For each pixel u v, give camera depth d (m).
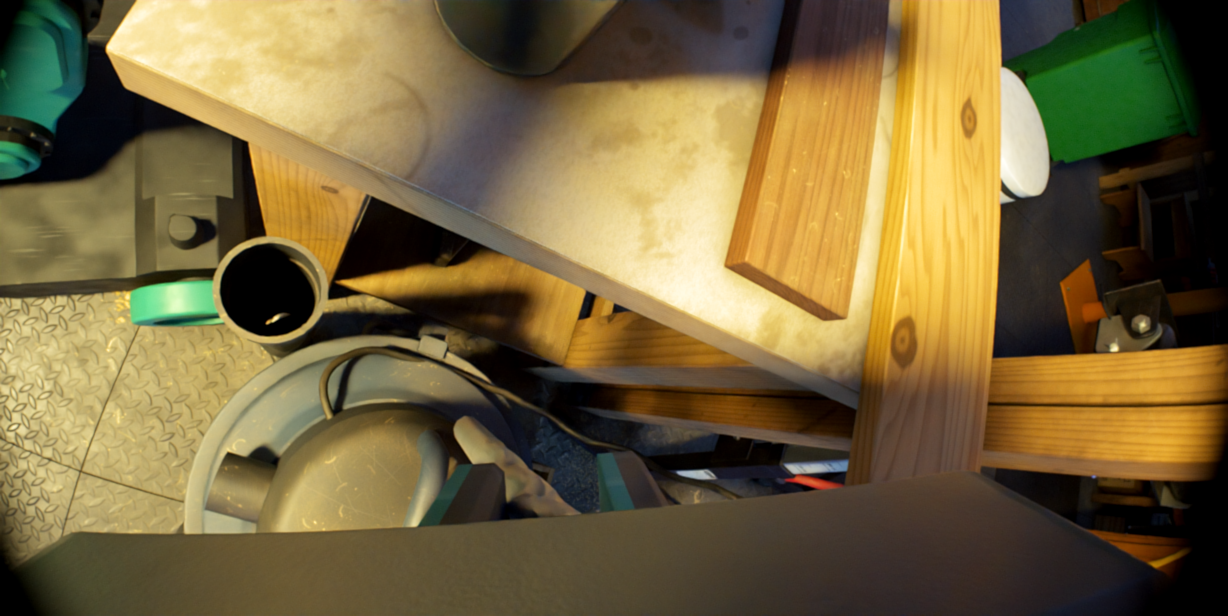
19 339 0.761
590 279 0.299
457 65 0.261
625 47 0.309
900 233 0.387
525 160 0.272
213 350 0.907
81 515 0.777
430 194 0.250
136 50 0.196
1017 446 0.445
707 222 0.323
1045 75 2.121
